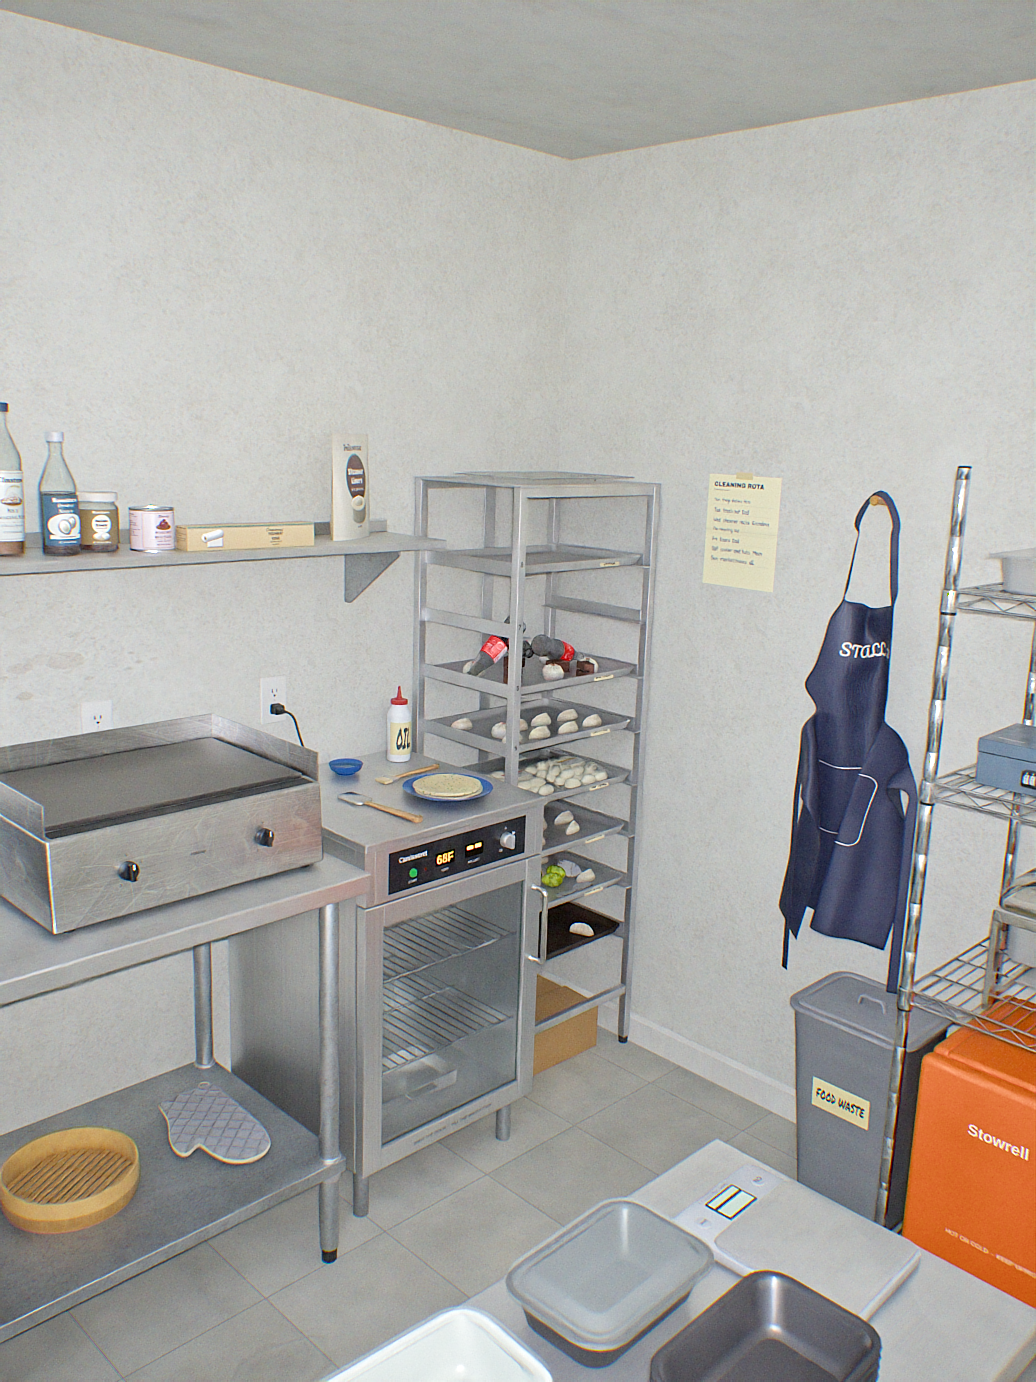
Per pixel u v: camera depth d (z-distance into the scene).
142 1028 2.763
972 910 2.685
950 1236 2.320
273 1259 2.525
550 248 3.238
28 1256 2.162
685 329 3.040
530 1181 2.816
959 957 2.478
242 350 2.640
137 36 2.305
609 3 2.033
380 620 3.048
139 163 2.405
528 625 3.434
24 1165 2.386
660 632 3.223
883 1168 2.400
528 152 3.123
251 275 2.624
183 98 2.446
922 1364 1.152
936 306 2.569
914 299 2.601
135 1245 2.200
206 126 2.491
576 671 3.172
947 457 2.594
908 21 2.068
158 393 2.519
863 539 2.761
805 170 2.747
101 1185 2.342
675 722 3.225
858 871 2.799
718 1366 1.096
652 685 3.266
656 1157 2.927
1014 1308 1.231
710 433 3.026
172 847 2.142
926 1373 1.141
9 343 2.289
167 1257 2.208
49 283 2.322
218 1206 2.317
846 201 2.685
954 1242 2.315
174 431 2.560
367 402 2.901
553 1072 3.296
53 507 2.223
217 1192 2.359
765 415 2.905
